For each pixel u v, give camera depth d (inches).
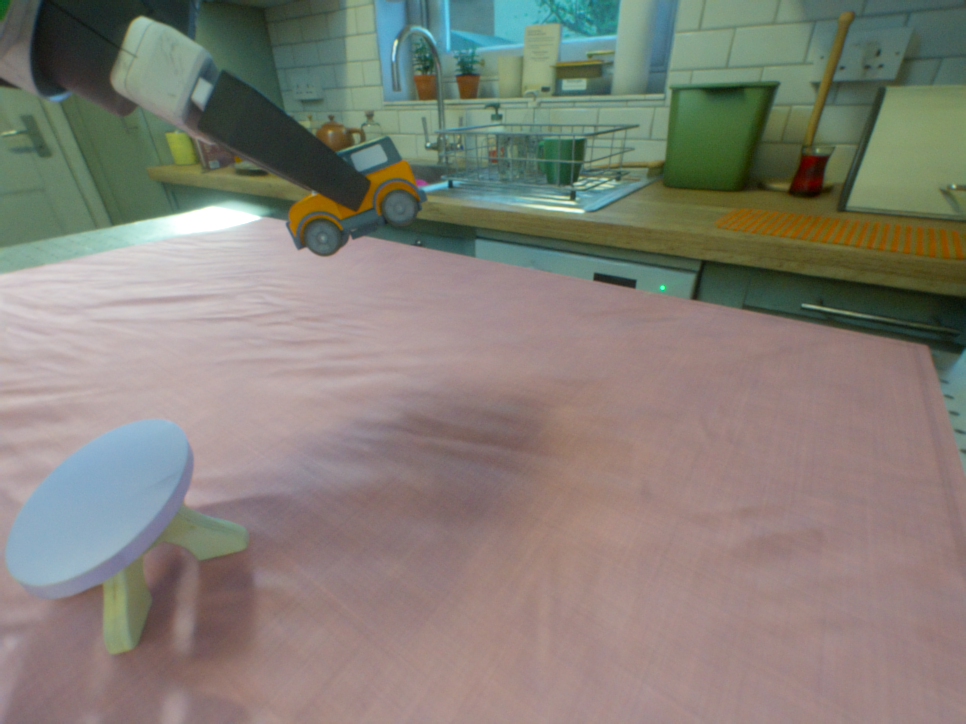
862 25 35.75
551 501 10.38
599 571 8.82
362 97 66.28
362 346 17.17
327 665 7.47
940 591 8.31
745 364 15.37
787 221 28.49
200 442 12.50
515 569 8.90
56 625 8.16
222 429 12.97
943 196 27.65
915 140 28.18
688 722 6.67
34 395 14.76
